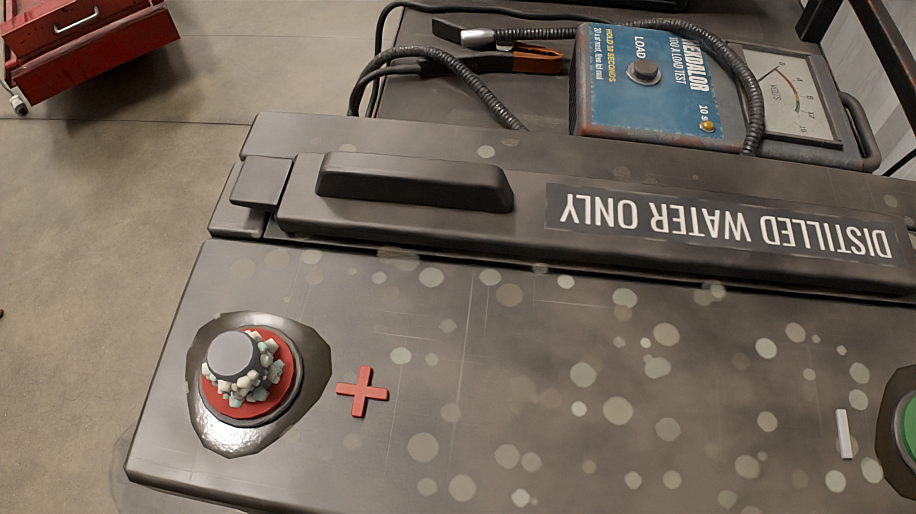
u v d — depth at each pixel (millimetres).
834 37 987
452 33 600
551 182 224
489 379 195
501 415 188
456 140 251
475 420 187
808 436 182
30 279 1317
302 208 218
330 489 175
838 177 243
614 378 195
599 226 213
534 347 201
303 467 178
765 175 242
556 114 555
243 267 217
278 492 174
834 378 193
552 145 250
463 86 575
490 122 549
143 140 1558
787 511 169
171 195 1453
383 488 175
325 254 220
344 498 174
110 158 1525
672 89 477
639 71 474
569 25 630
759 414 187
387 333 203
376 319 206
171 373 194
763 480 175
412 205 218
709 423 186
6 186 1478
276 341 196
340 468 179
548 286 213
